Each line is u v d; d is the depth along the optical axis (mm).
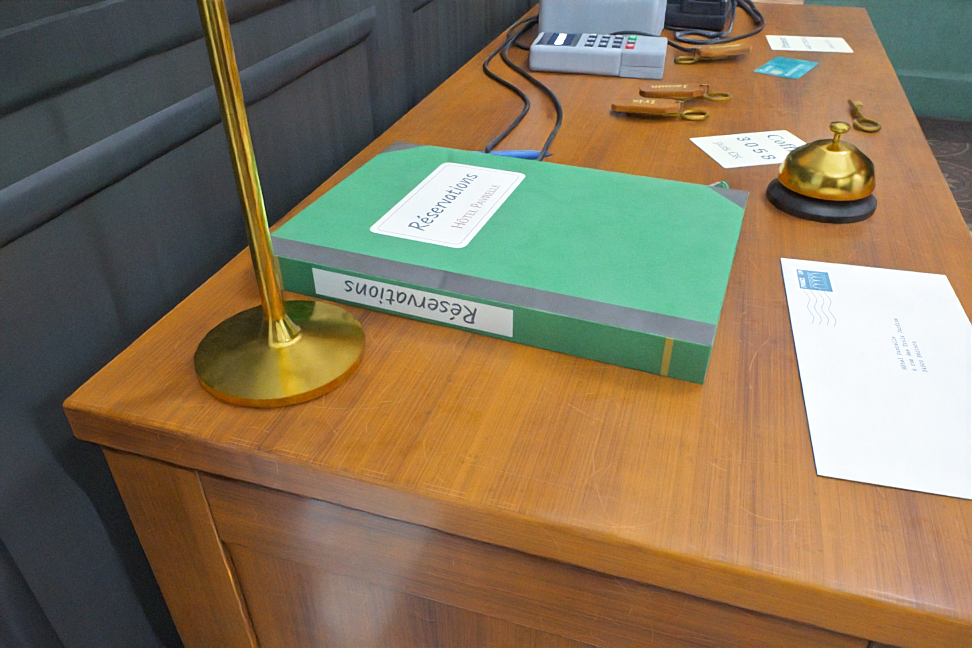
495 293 451
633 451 379
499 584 404
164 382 427
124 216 482
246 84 573
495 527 356
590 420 398
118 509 523
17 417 428
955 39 2866
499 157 628
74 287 452
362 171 606
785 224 584
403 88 869
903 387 417
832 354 442
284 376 414
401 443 385
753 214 599
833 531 336
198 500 451
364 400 413
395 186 581
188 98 520
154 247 513
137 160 477
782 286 508
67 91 423
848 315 476
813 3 2942
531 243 503
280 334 428
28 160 407
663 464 371
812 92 854
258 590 501
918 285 505
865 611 312
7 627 443
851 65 943
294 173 671
